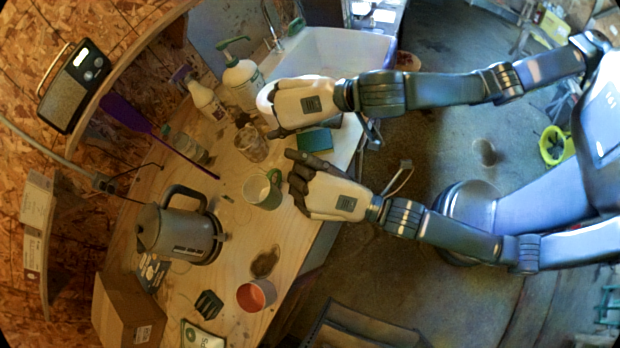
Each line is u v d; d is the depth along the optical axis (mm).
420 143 1454
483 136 1342
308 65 1069
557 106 864
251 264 485
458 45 1842
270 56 901
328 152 560
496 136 1308
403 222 358
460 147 1361
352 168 848
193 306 458
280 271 466
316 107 367
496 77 319
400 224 363
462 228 341
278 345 893
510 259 287
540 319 534
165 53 546
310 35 968
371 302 1094
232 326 419
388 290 1102
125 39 370
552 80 204
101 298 310
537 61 222
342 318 1008
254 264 484
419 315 975
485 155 1279
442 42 1902
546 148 1022
